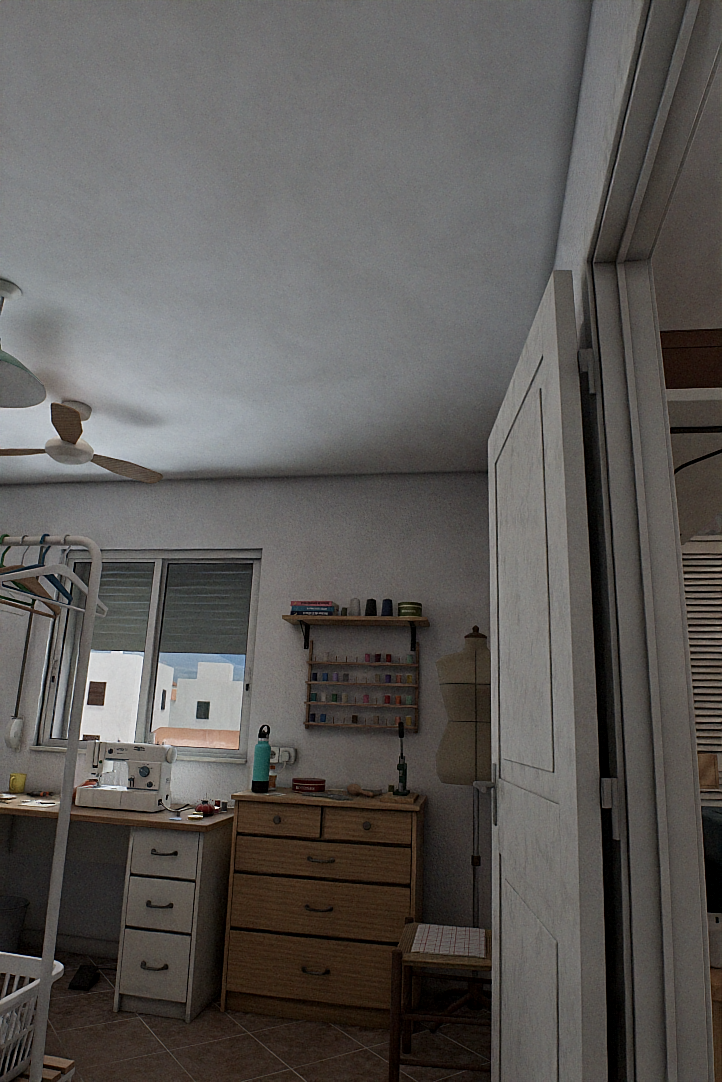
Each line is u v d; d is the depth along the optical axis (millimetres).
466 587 3365
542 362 1397
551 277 1305
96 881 3284
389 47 1299
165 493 3795
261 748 2991
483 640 3009
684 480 1764
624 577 1116
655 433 1172
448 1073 2219
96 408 2947
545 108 1418
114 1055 2232
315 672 3329
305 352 2439
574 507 1167
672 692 1056
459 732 2865
